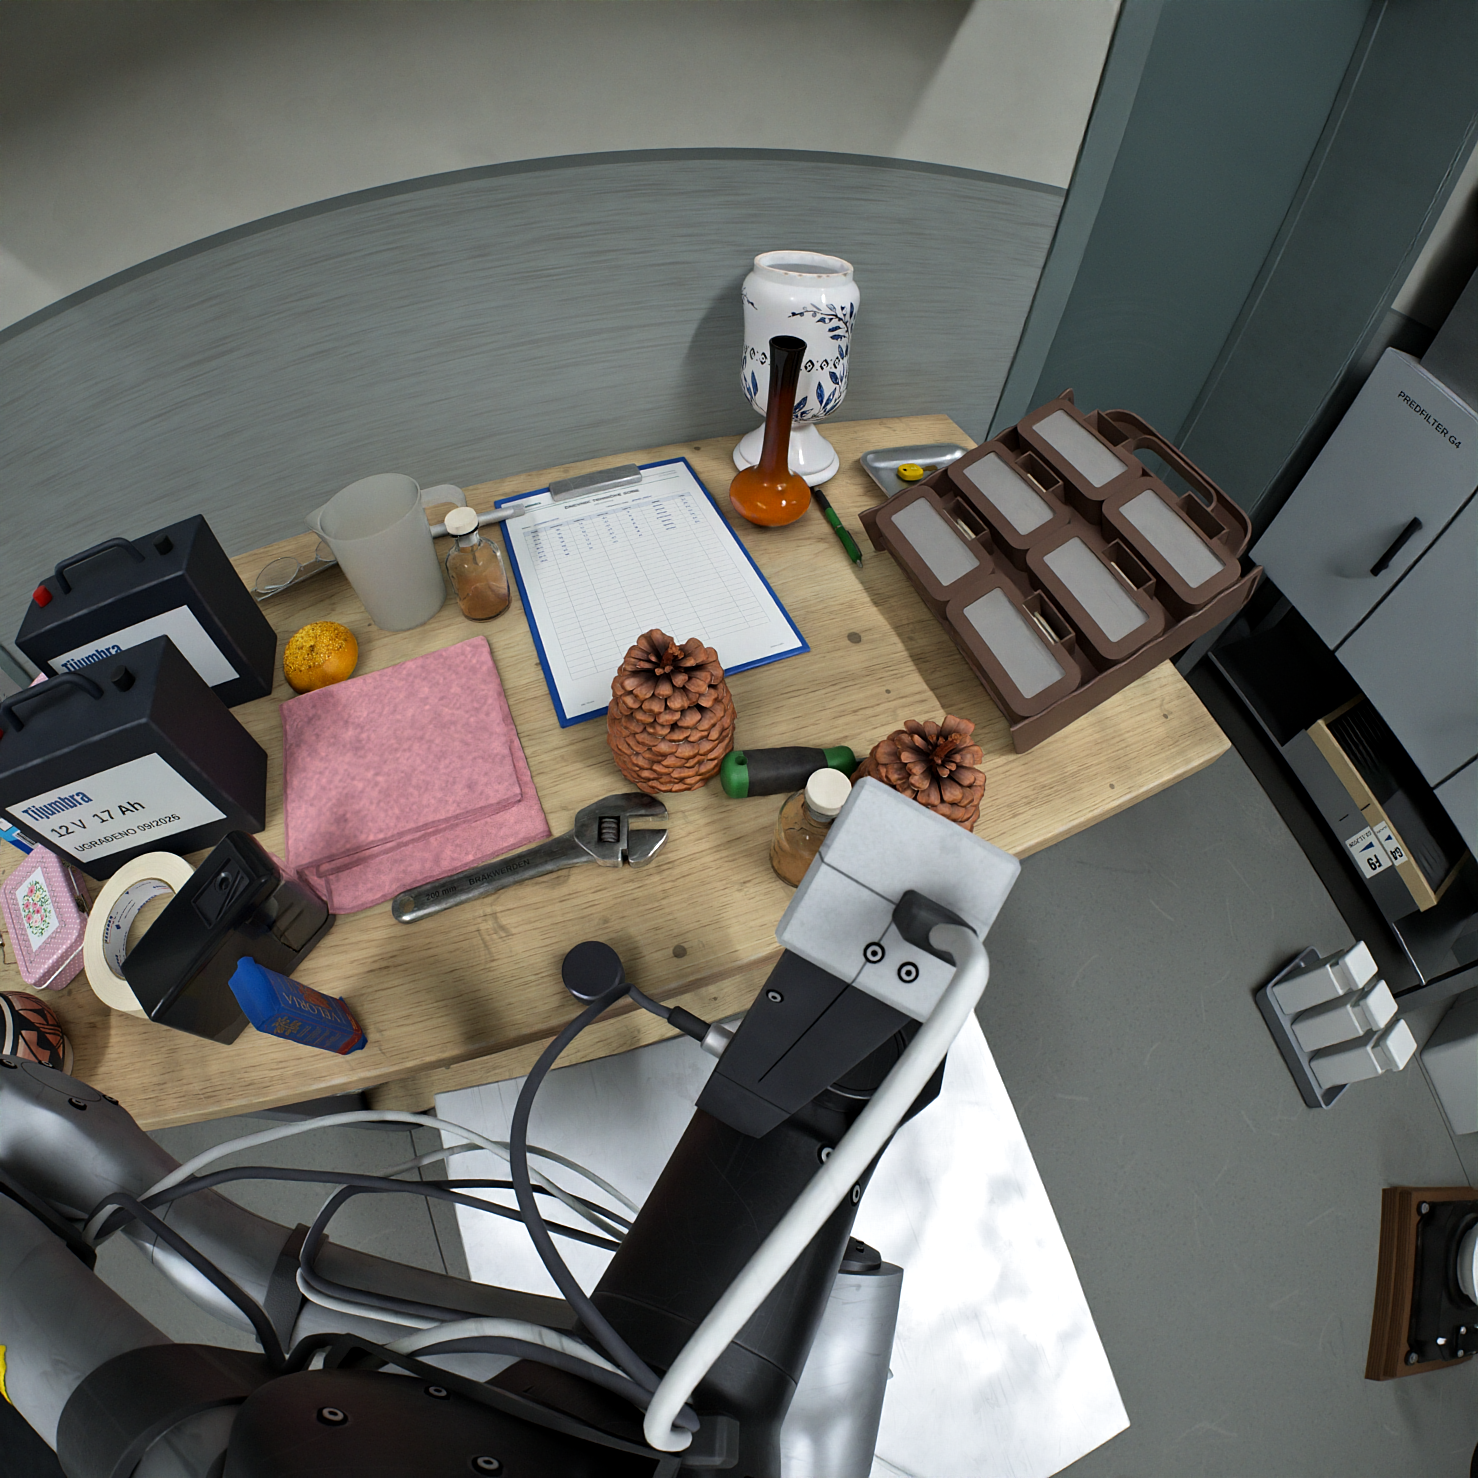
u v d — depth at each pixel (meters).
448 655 0.524
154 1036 0.336
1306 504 1.202
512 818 0.454
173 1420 0.057
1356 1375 0.722
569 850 0.438
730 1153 0.172
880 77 0.437
